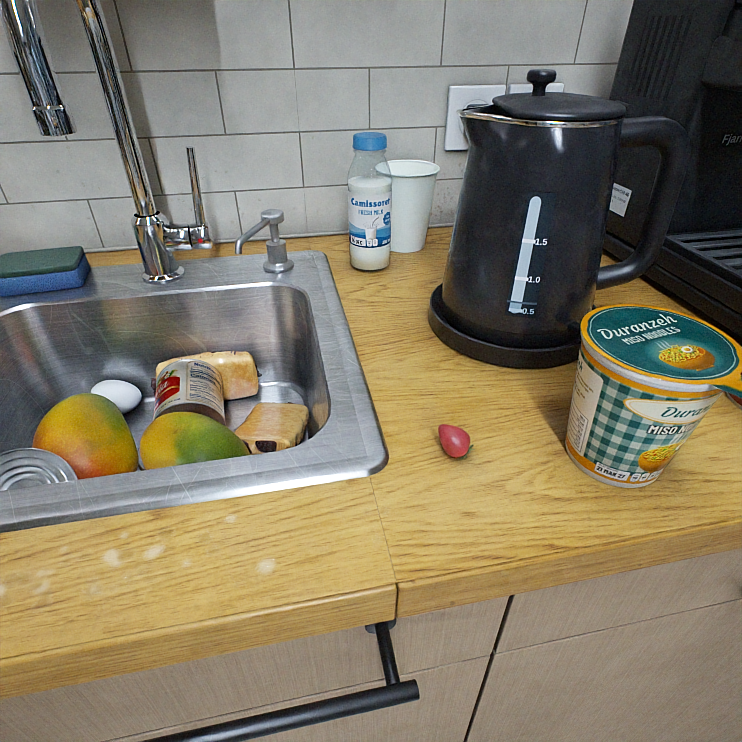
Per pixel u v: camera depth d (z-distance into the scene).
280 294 0.624
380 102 0.668
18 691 0.269
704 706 0.680
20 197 0.648
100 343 0.613
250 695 0.381
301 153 0.686
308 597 0.281
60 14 0.551
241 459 0.367
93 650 0.260
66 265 0.584
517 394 0.434
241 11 0.581
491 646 0.418
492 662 0.441
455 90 0.670
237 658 0.343
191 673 0.343
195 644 0.277
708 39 0.491
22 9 0.316
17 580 0.290
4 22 0.318
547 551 0.305
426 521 0.324
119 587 0.286
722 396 0.432
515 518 0.326
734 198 0.592
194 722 0.391
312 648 0.357
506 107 0.397
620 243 0.655
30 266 0.580
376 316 0.550
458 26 0.634
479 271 0.447
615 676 0.529
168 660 0.281
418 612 0.307
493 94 0.682
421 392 0.437
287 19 0.594
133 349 0.625
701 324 0.328
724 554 0.404
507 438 0.388
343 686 0.405
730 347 0.304
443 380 0.451
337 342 0.501
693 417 0.298
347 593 0.283
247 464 0.363
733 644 0.546
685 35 0.516
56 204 0.661
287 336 0.652
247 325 0.639
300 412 0.591
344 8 0.599
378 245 0.624
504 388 0.441
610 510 0.331
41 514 0.324
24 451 0.420
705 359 0.294
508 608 0.387
